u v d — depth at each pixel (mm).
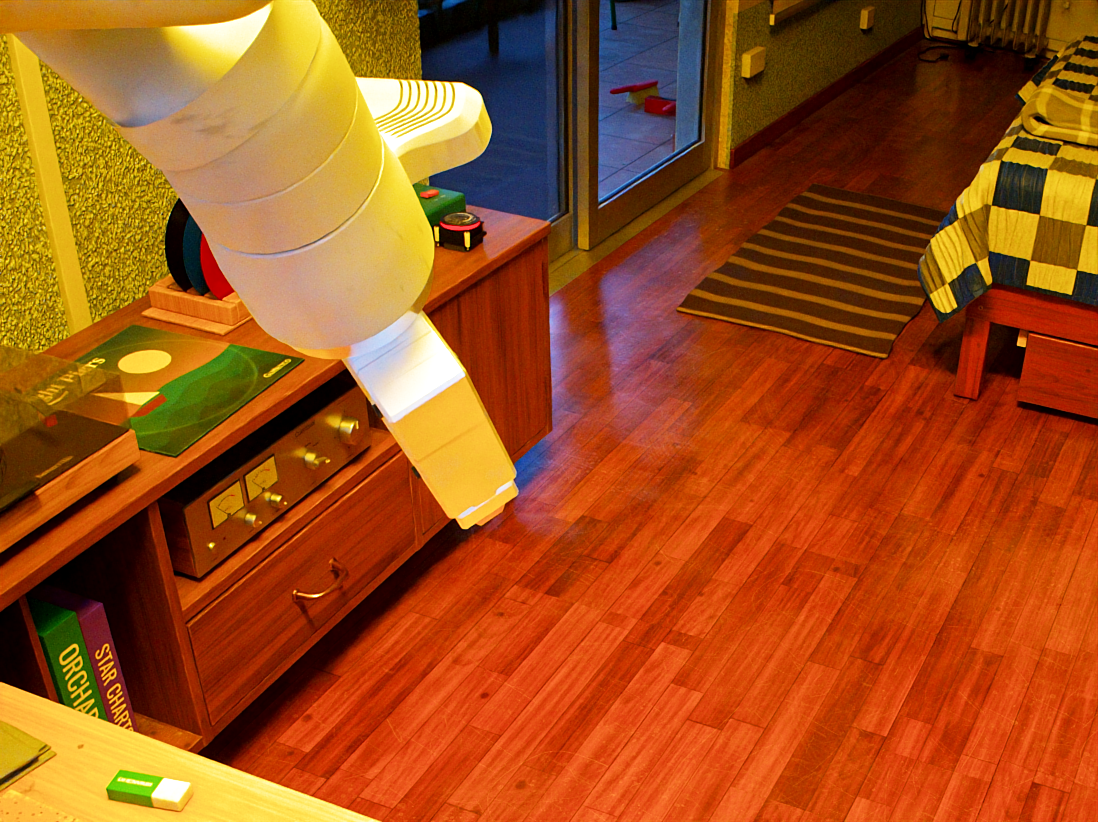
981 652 2534
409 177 501
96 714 1757
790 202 4230
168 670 1887
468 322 2328
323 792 2089
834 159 4634
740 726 2307
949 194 4469
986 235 2997
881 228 4142
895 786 2232
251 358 1967
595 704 2313
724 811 2148
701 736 2278
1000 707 2416
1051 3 5864
